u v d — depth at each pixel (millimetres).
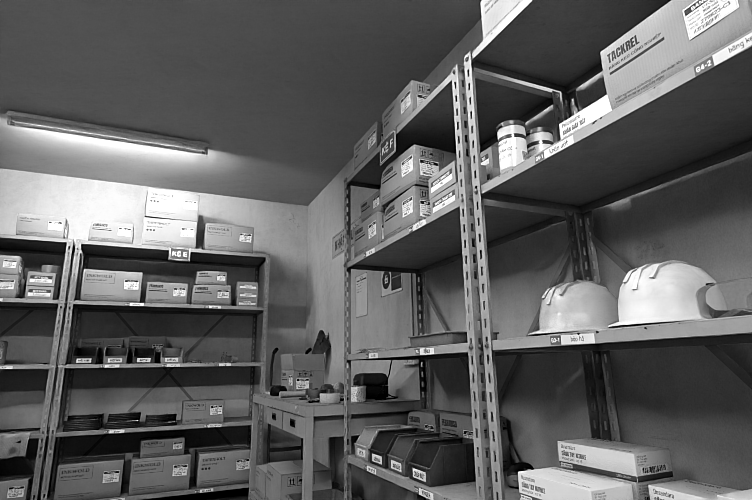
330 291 4156
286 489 2722
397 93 3025
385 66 2753
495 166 1731
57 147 3662
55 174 4154
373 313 3284
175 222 4006
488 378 1343
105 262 4172
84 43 2517
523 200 1555
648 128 1118
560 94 1847
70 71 2748
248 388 4415
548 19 1422
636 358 1462
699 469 1269
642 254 1473
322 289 4367
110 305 3665
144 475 3519
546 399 1781
